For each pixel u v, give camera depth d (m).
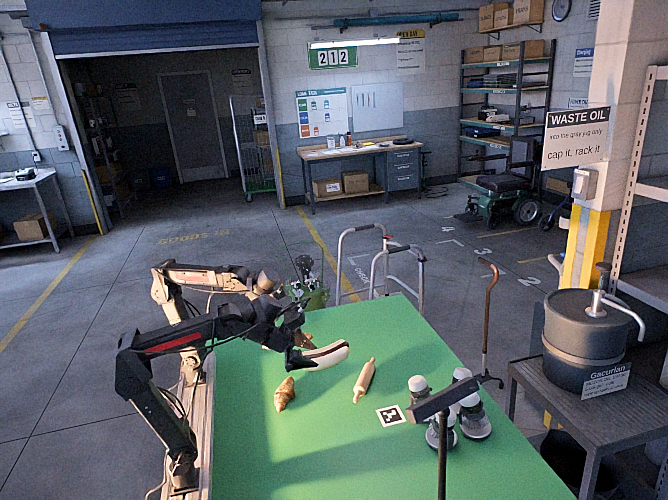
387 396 1.439
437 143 6.756
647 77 1.506
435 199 6.260
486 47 5.879
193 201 7.245
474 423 1.229
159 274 1.327
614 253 1.764
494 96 6.479
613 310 1.578
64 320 3.705
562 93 5.171
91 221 5.900
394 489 1.117
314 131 6.188
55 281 4.513
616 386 1.600
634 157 1.606
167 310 1.394
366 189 6.216
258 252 4.842
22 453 2.339
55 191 5.662
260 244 5.076
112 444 2.350
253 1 5.201
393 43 6.065
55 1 4.735
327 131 6.252
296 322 1.043
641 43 1.465
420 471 1.161
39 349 3.304
